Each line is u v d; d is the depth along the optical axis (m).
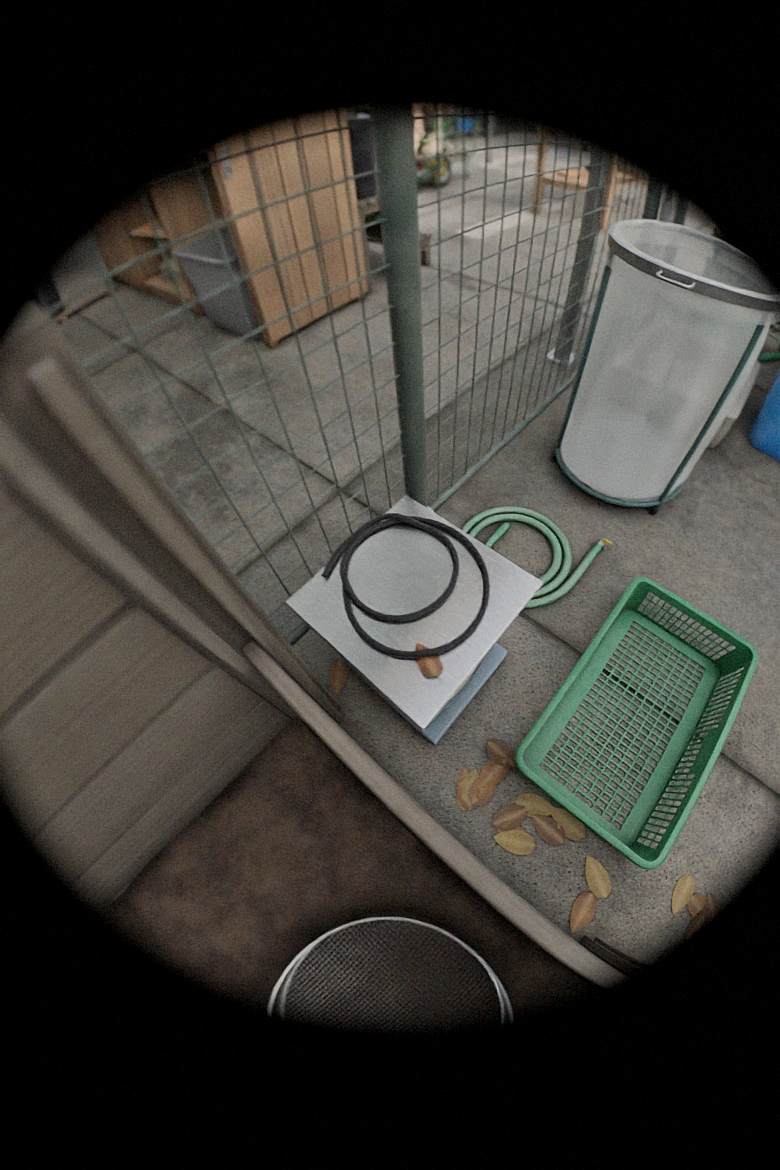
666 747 0.753
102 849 0.448
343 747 0.391
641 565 0.980
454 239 2.237
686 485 1.110
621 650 0.867
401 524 0.726
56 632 0.268
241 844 0.568
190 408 1.456
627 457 1.126
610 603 0.931
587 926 0.607
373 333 1.648
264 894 0.532
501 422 1.292
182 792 0.530
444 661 0.586
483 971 0.466
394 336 0.584
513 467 1.182
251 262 1.346
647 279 1.144
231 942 0.493
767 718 0.760
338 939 0.493
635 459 1.121
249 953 0.487
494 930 0.496
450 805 0.734
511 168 3.463
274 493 1.186
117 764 0.394
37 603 0.246
